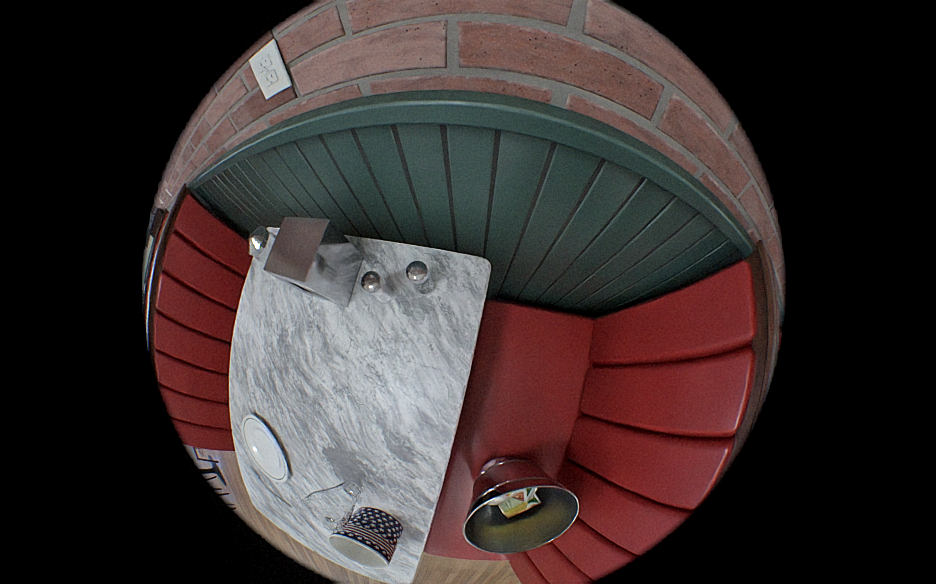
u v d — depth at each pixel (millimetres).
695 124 95
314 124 205
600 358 594
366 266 454
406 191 379
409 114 200
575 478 448
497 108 179
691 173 165
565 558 212
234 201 451
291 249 305
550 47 111
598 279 526
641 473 249
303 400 371
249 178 344
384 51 135
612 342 557
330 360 399
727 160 90
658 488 172
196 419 259
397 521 279
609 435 421
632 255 384
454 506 518
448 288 437
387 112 197
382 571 184
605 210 302
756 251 120
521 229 419
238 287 676
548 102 183
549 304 803
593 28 65
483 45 128
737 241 158
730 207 148
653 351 389
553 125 180
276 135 209
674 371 304
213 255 511
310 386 381
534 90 173
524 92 179
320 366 394
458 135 247
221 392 504
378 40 118
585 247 417
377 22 90
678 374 289
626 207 276
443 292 435
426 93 187
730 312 183
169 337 223
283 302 435
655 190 219
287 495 270
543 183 296
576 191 288
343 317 424
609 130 170
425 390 384
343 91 188
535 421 612
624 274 465
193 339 386
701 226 220
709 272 306
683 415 229
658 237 303
